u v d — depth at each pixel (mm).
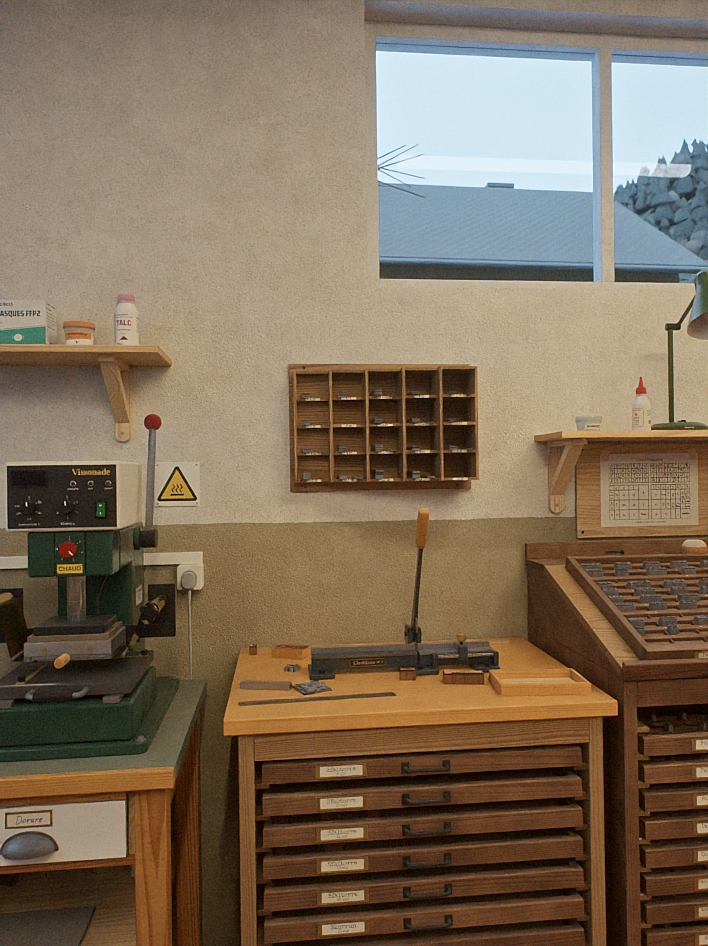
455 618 2051
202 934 1973
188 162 1972
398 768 1440
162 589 1628
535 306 2077
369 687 1586
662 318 2119
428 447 2033
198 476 1970
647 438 1971
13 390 1921
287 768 1416
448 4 2050
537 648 1918
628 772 1488
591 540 2095
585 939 1508
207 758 1975
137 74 1957
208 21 1978
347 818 1515
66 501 1466
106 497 1490
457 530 2052
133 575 1714
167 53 1966
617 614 1615
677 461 2107
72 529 1485
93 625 1487
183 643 1969
